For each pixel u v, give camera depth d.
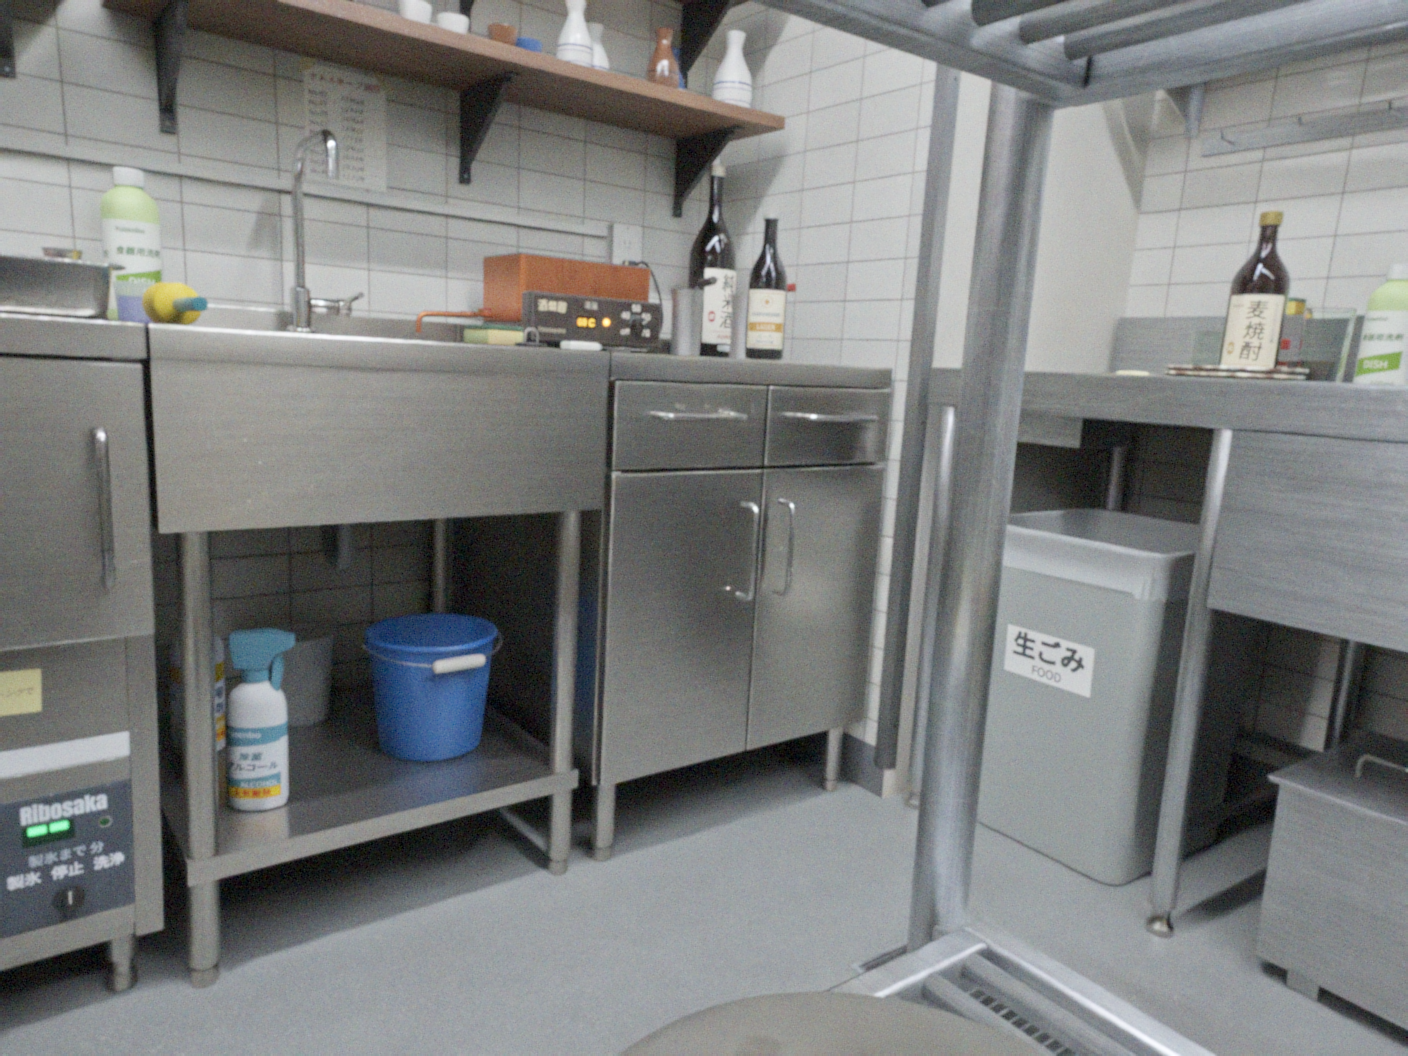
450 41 1.597
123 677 1.201
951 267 1.825
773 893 1.599
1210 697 1.742
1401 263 1.780
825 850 1.749
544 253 2.037
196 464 1.175
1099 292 2.113
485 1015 1.277
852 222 1.938
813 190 2.019
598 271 1.868
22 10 1.488
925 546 1.918
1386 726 1.842
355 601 1.925
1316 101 1.872
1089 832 1.698
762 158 2.138
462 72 1.743
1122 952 1.497
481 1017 1.273
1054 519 1.971
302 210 1.672
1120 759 1.641
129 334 1.110
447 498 1.368
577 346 1.719
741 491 1.666
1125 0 0.340
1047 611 1.720
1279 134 1.918
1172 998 1.396
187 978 1.328
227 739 1.395
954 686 0.465
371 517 1.309
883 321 1.889
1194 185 2.054
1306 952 1.408
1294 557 1.337
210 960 1.304
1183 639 1.641
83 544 1.122
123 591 1.153
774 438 1.691
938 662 0.471
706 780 2.010
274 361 1.202
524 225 1.996
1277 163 1.929
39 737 1.162
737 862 1.691
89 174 1.565
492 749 1.661
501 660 1.862
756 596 1.730
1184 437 2.099
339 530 1.571
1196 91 2.031
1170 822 1.515
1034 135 0.421
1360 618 1.281
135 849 1.243
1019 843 1.818
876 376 1.825
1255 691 2.019
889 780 1.974
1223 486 1.422
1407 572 1.238
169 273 1.649
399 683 1.561
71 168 1.550
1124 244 2.136
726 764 2.095
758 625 1.742
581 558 1.593
